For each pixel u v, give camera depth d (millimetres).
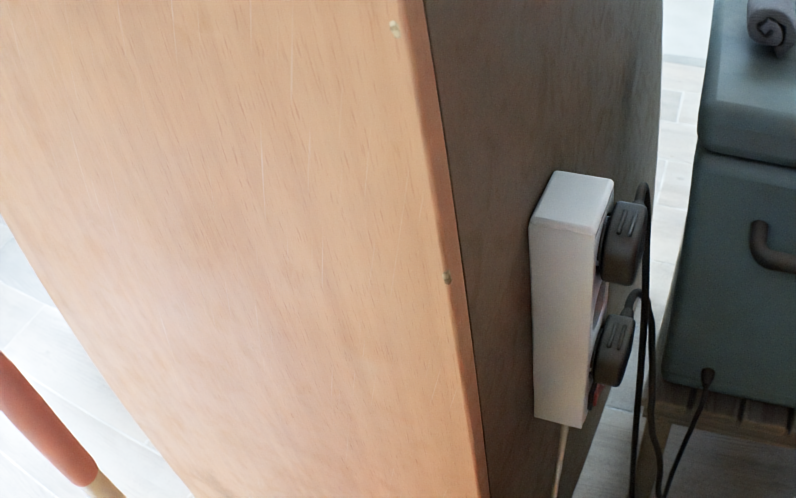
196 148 311
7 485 1132
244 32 248
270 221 322
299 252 327
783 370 644
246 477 631
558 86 400
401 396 374
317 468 515
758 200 538
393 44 222
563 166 444
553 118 400
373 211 282
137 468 1142
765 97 509
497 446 429
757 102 504
